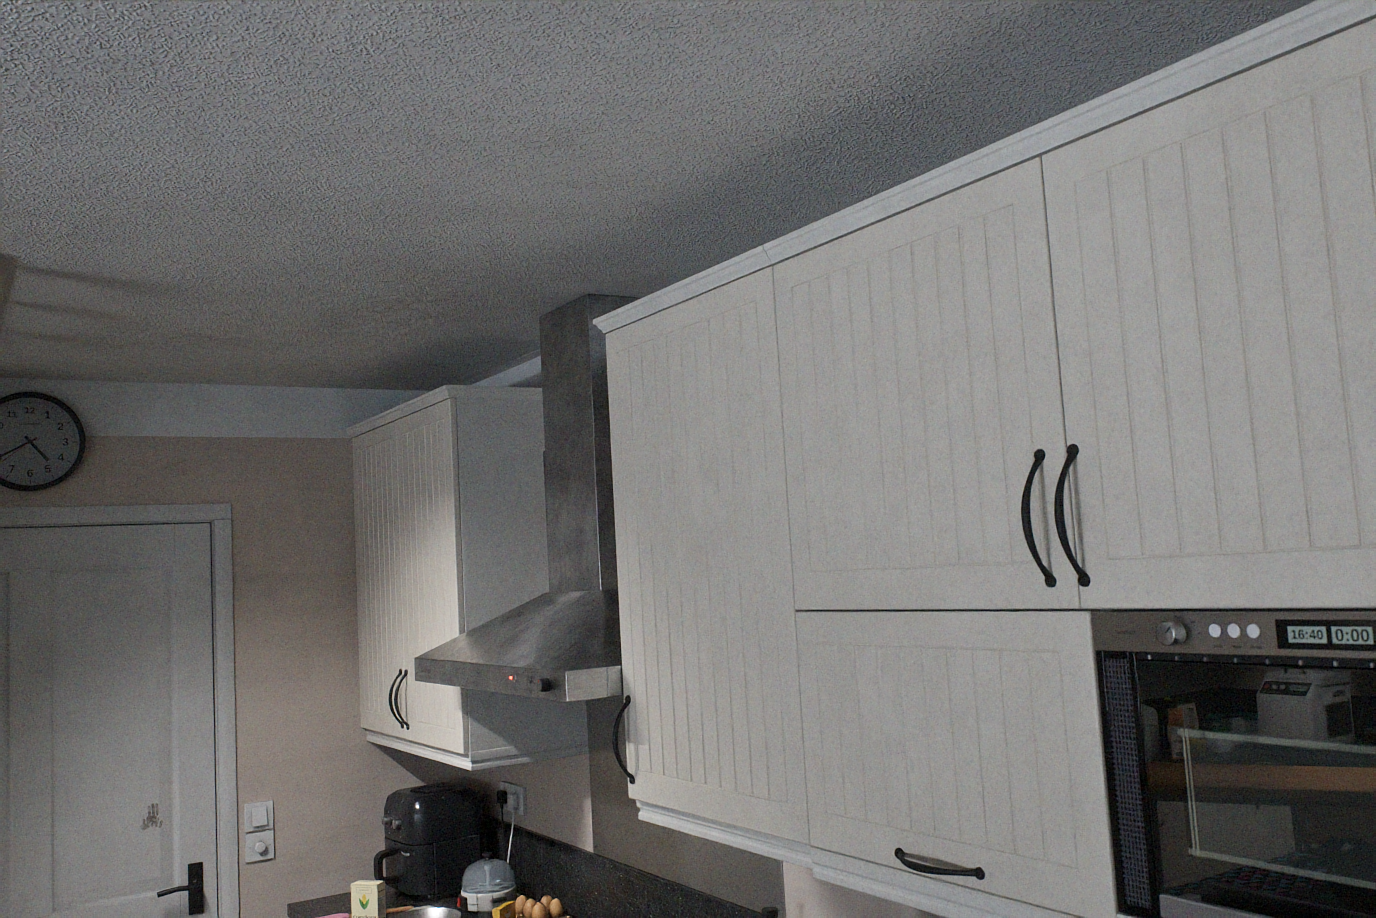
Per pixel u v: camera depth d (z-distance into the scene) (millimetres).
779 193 2211
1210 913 1293
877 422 1814
